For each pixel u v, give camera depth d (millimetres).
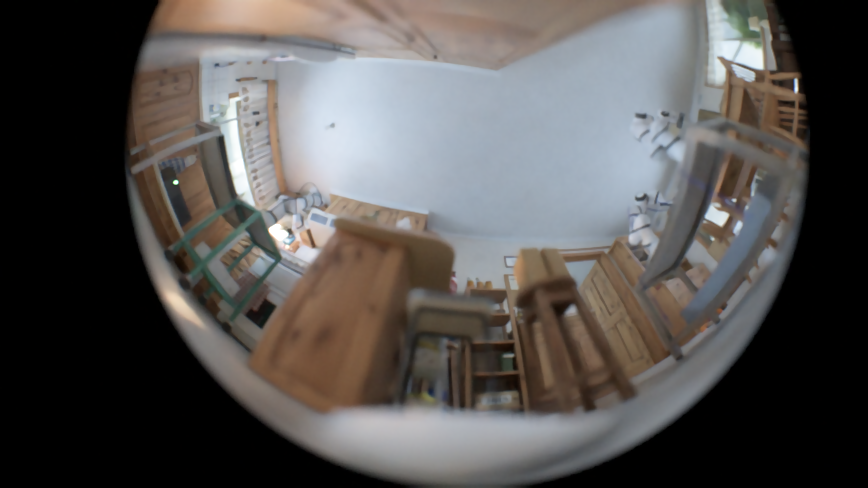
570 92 2177
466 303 570
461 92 2196
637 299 1554
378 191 2575
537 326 1204
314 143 2369
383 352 451
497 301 1688
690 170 491
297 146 2383
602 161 2443
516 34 619
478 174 2489
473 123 2301
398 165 2458
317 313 435
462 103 2233
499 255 2470
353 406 173
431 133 2336
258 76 1711
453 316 580
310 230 1831
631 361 969
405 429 64
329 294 532
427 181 2521
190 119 570
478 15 497
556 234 2809
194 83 544
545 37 575
